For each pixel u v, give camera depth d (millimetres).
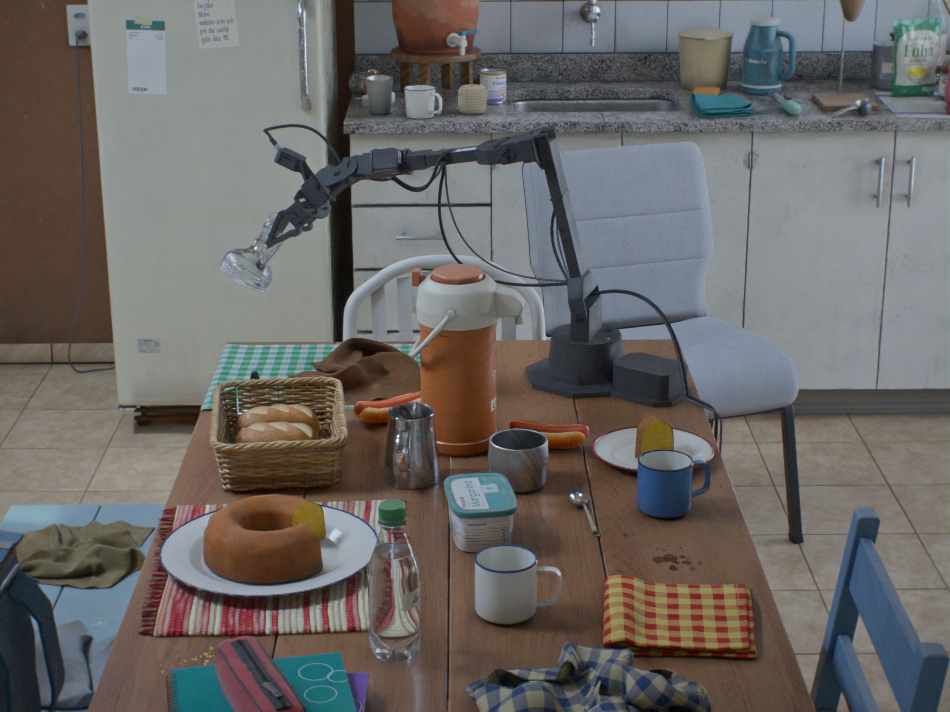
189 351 4847
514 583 2228
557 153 3021
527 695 1986
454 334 2711
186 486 2676
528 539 2496
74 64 5209
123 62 4583
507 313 2736
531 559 2279
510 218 4800
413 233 4811
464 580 2375
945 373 4966
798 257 4848
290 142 4658
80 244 5390
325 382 2883
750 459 4767
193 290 4789
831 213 4808
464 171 4756
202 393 4888
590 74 5217
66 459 4780
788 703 2070
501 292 2728
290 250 4756
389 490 2660
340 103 5257
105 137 4647
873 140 4742
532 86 5150
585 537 2501
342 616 2270
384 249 4825
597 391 3033
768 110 4809
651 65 5210
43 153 5295
